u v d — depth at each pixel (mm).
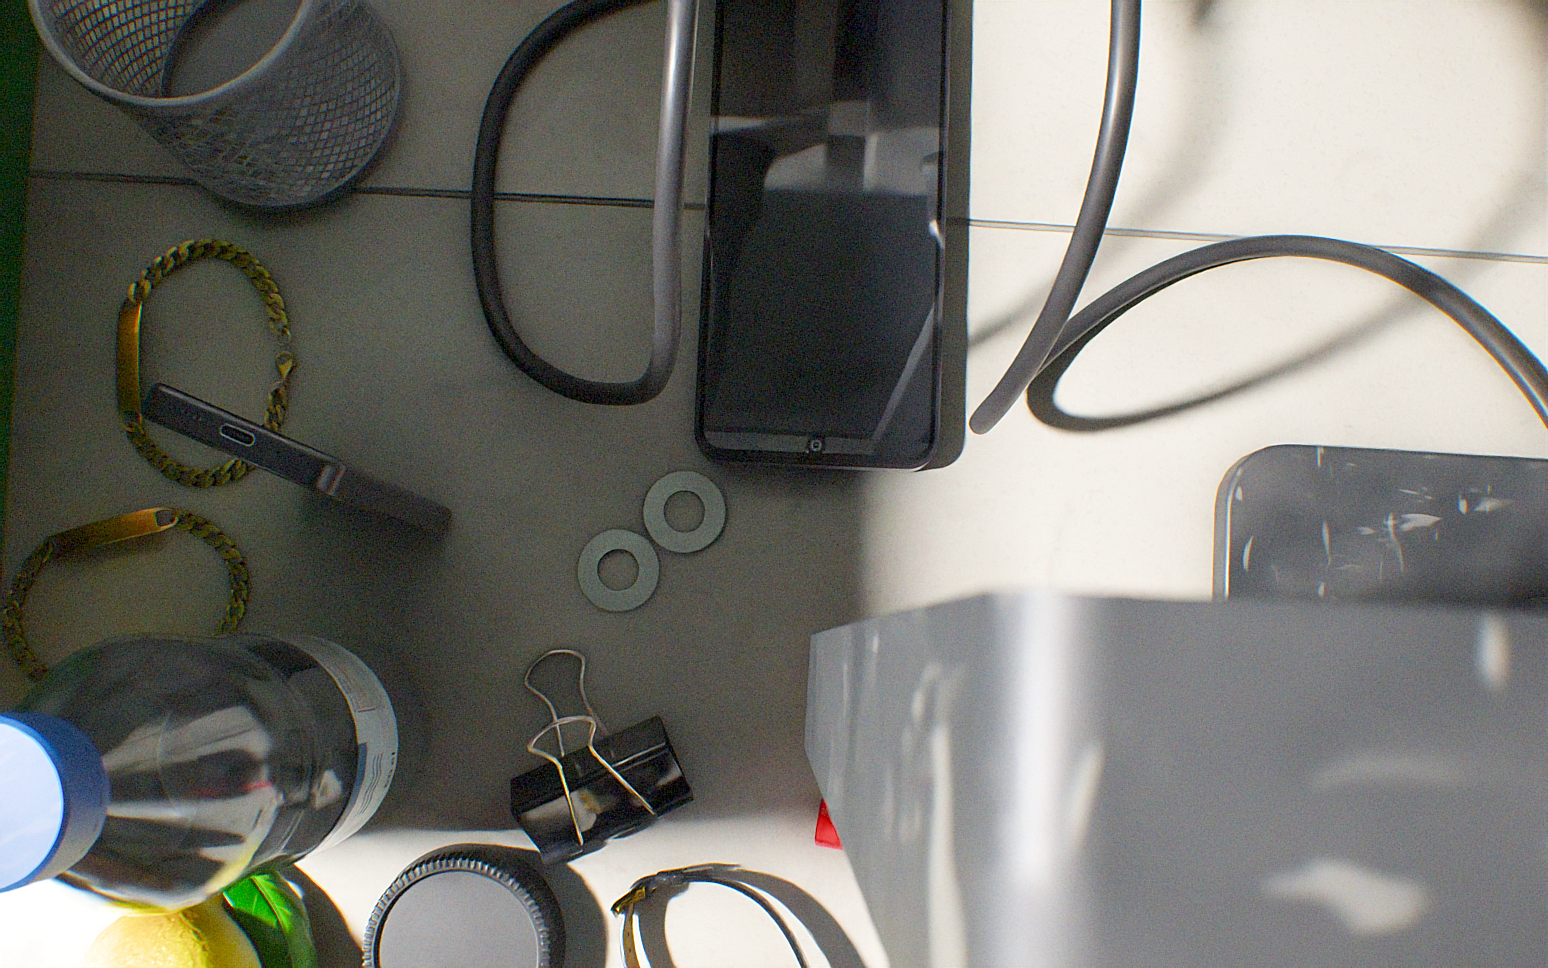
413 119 486
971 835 76
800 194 474
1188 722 71
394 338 479
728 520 474
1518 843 71
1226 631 72
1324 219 483
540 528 473
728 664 469
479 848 457
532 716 468
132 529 465
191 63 485
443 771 466
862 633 171
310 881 463
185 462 475
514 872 450
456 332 479
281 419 475
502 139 486
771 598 471
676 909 462
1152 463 476
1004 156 485
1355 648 72
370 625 470
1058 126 486
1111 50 326
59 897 462
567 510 474
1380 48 489
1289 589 460
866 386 467
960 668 84
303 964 444
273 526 473
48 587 471
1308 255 478
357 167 475
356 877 463
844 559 473
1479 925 70
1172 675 72
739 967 460
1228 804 71
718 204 473
